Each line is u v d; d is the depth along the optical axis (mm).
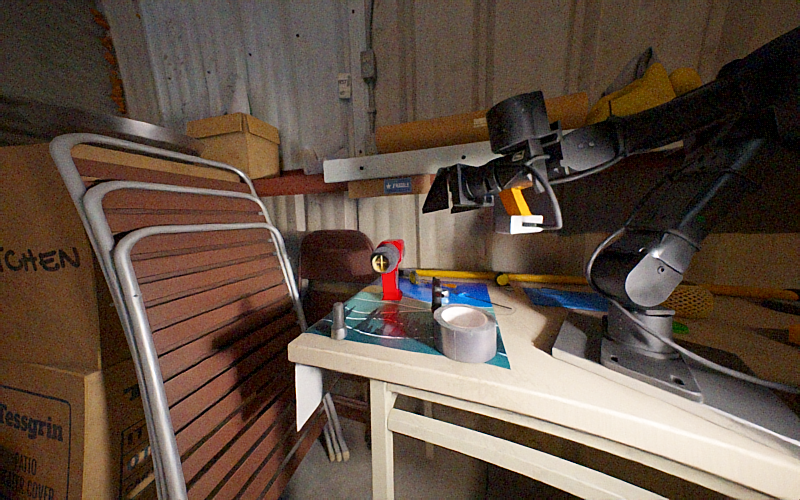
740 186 313
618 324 347
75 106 1340
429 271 805
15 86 1211
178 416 549
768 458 235
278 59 1107
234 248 773
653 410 269
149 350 519
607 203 760
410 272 817
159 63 1372
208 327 642
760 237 675
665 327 319
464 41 851
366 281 997
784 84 297
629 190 737
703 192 320
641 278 316
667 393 278
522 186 315
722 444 242
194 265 657
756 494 269
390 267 485
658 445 255
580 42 774
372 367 357
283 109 1123
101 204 546
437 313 401
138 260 565
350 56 993
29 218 636
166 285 593
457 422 980
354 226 1095
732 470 241
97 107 1406
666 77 453
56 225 613
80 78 1367
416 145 635
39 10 1294
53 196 606
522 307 537
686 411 271
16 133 1209
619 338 347
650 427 255
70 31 1357
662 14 697
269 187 940
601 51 736
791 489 233
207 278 675
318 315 1080
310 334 440
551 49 772
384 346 388
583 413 272
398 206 982
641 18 707
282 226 1194
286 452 734
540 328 440
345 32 1021
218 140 1014
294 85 1129
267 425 705
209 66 1243
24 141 1214
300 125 1137
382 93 969
